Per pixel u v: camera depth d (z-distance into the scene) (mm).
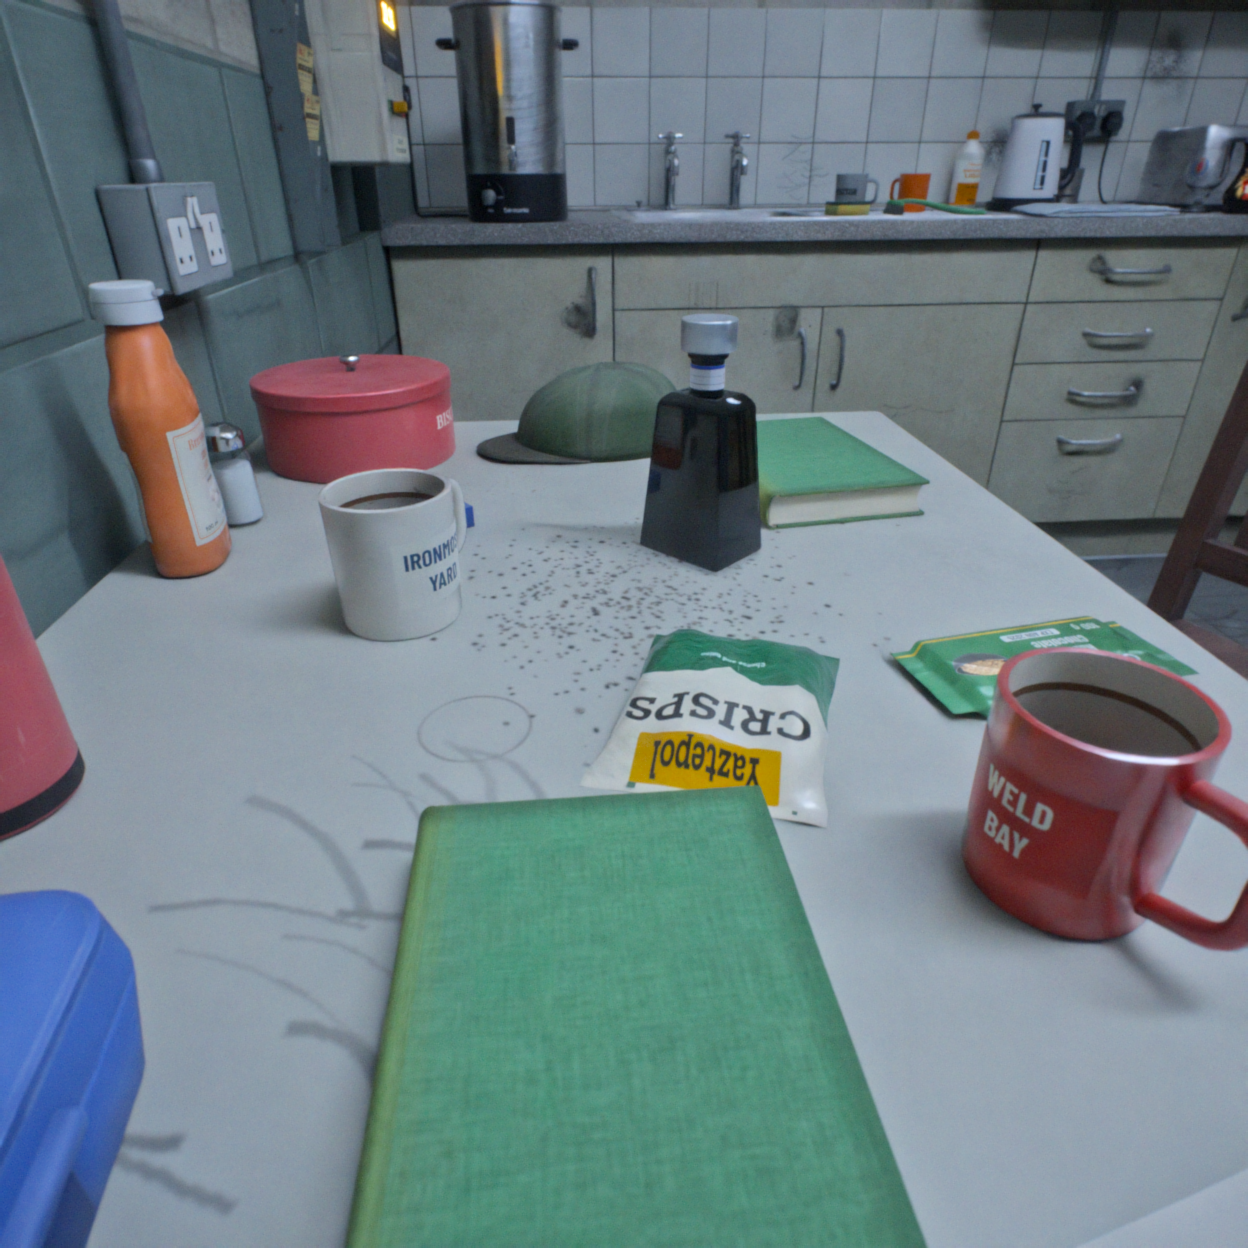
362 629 543
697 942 291
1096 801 297
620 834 339
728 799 357
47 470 606
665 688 448
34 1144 208
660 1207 217
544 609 583
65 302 636
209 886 358
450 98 2195
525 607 586
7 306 569
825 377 2052
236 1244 238
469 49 1687
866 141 2320
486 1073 249
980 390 2098
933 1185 251
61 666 519
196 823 393
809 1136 233
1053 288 1992
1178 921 306
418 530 513
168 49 833
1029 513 2274
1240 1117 269
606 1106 240
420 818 353
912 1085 279
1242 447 1039
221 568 646
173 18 845
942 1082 280
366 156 1310
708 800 357
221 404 926
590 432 862
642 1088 245
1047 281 1983
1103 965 320
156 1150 262
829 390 2068
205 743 448
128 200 685
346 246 1513
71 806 404
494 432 979
